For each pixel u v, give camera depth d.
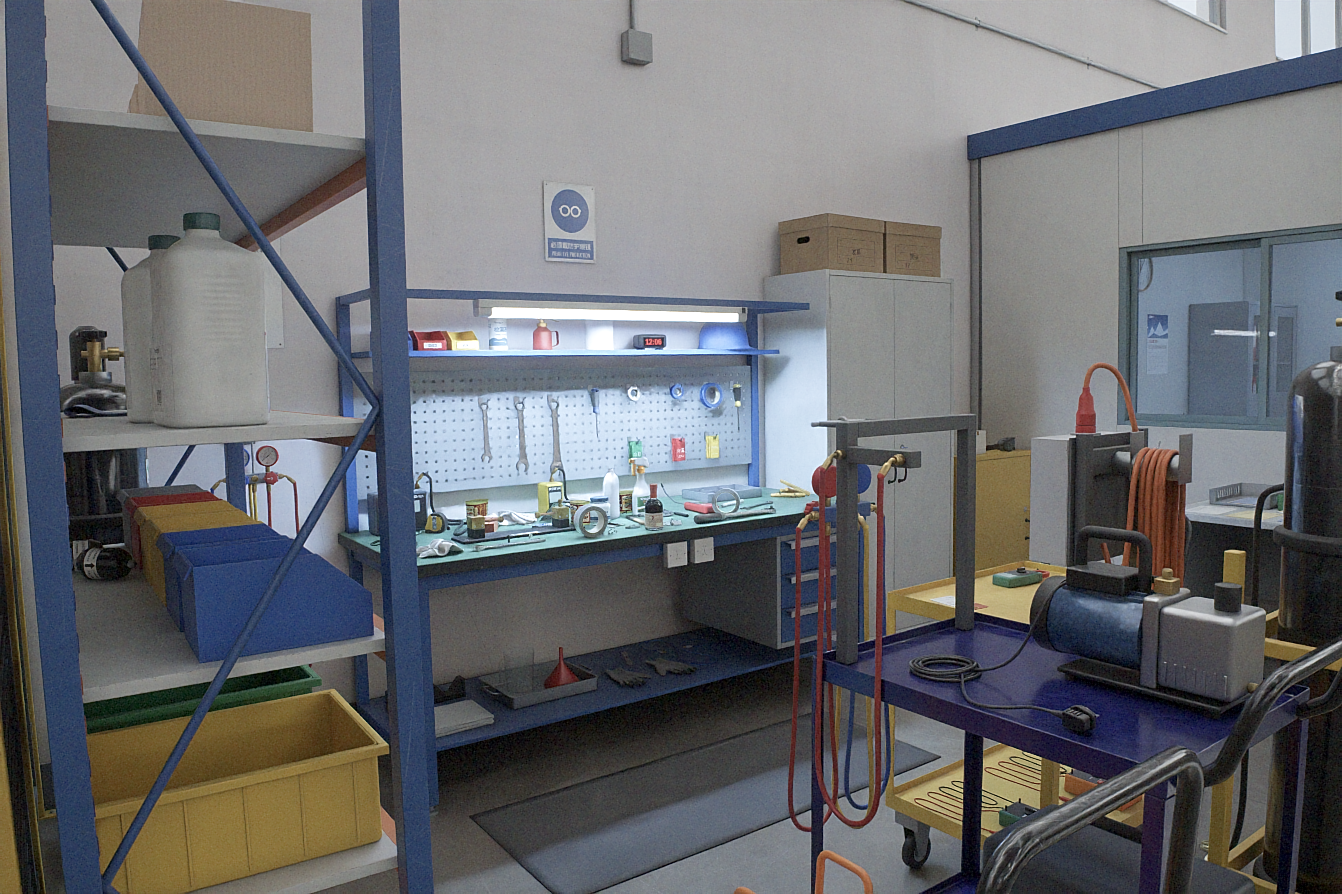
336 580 1.265
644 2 4.008
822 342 4.172
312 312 1.180
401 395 1.240
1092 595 1.617
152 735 1.413
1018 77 5.572
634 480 4.110
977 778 2.061
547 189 3.781
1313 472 1.663
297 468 3.279
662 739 3.453
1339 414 1.620
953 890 2.035
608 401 3.967
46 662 1.015
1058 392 4.975
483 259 3.646
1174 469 2.089
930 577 4.657
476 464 3.634
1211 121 4.225
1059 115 4.831
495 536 3.187
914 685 1.639
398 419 1.240
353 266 3.356
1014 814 2.295
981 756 2.049
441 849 2.654
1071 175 4.828
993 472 4.848
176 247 1.173
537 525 3.431
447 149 3.535
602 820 2.814
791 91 4.521
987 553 4.855
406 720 1.266
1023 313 5.120
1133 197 4.562
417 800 1.281
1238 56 7.288
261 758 1.508
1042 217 4.984
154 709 1.483
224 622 1.186
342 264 3.332
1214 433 4.314
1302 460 1.685
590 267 3.925
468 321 3.624
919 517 4.583
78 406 1.621
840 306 4.192
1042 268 5.006
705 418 4.271
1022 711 1.498
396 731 1.267
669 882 2.465
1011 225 5.145
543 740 3.460
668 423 4.153
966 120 5.302
